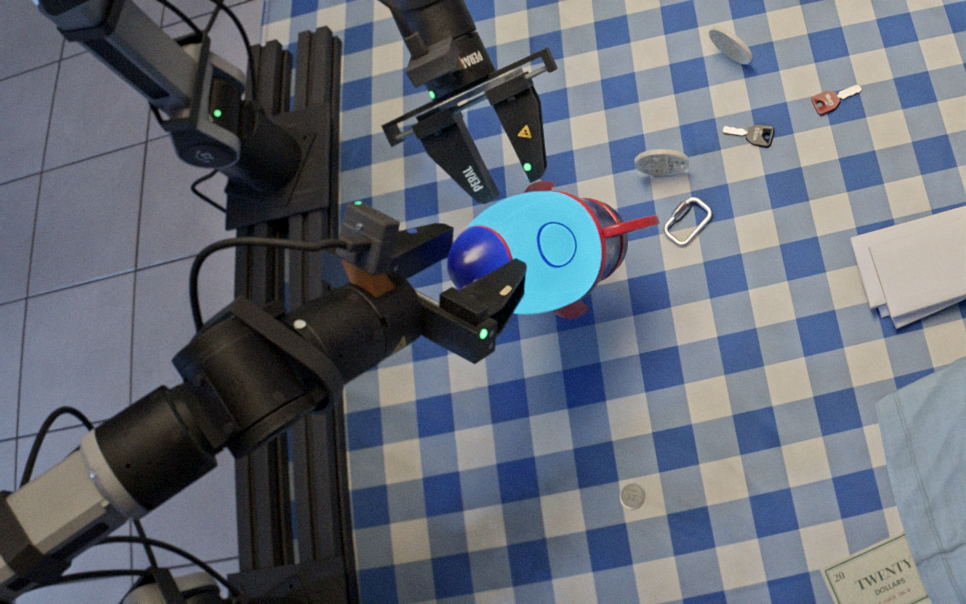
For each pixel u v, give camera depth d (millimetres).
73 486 421
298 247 507
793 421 876
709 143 1001
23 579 396
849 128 1007
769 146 997
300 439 826
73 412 548
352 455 859
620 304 926
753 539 829
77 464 428
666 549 825
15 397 1573
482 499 843
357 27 1074
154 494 439
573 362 901
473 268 670
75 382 1592
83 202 1762
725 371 897
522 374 896
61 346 1623
